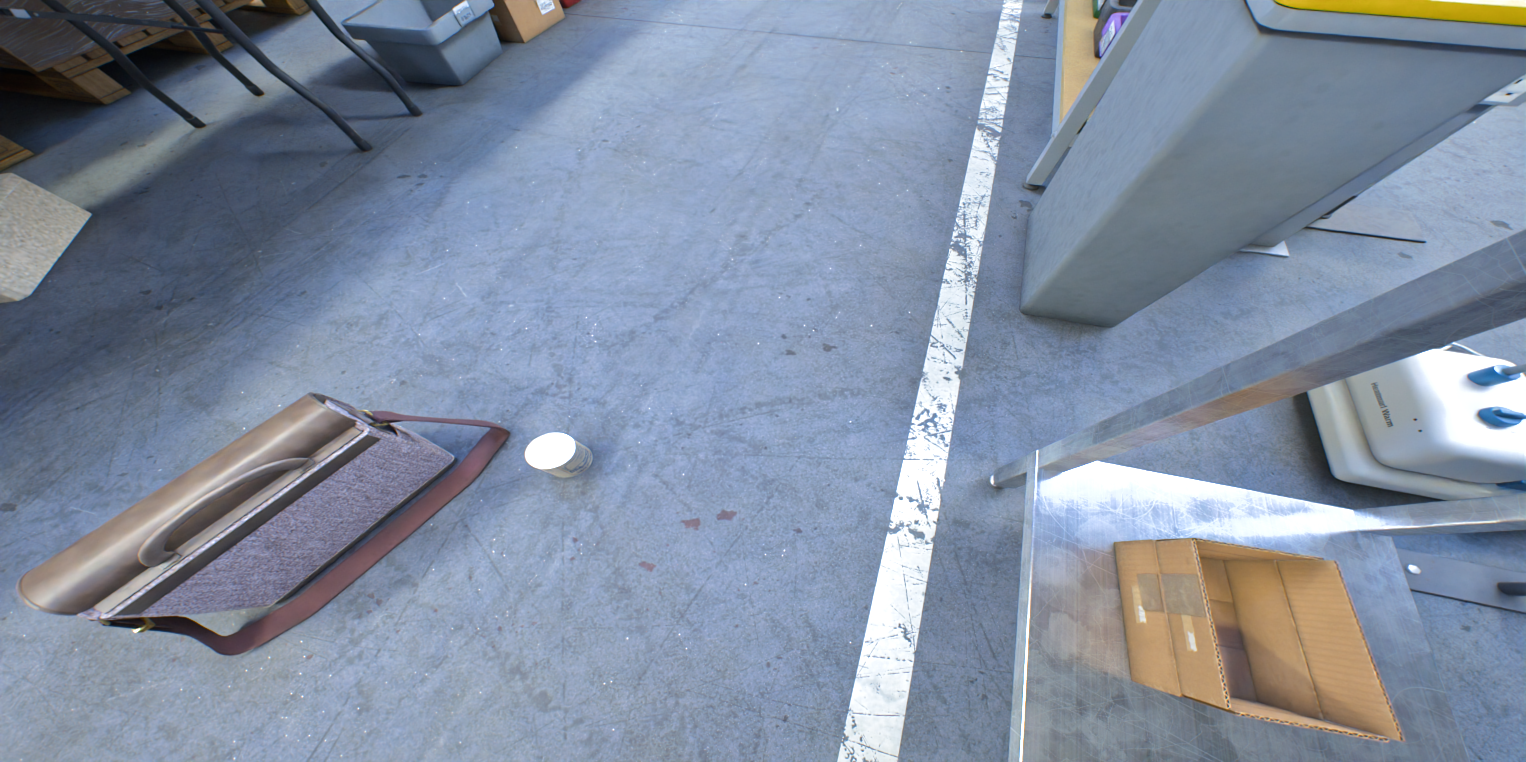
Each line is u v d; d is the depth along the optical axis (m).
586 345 1.066
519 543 0.829
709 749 0.671
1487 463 0.729
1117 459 0.909
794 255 1.222
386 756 0.669
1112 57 1.015
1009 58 1.810
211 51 1.534
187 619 0.711
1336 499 0.865
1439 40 0.478
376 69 1.453
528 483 0.889
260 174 1.426
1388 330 0.297
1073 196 0.972
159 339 1.081
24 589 0.554
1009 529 0.838
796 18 2.019
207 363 1.044
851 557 0.813
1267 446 0.923
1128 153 0.765
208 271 1.201
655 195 1.361
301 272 1.197
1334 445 0.881
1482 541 0.823
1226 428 0.945
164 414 0.974
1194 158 0.661
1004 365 1.031
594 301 1.139
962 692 0.707
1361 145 0.597
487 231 1.279
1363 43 0.501
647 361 1.041
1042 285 1.005
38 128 1.572
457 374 1.025
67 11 1.236
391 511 0.842
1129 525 0.657
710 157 1.463
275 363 1.043
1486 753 0.665
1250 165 0.653
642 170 1.428
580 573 0.801
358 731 0.684
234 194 1.373
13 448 0.933
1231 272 1.182
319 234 1.276
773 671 0.722
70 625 0.761
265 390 1.004
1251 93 0.568
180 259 1.225
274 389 1.006
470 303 1.137
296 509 0.688
